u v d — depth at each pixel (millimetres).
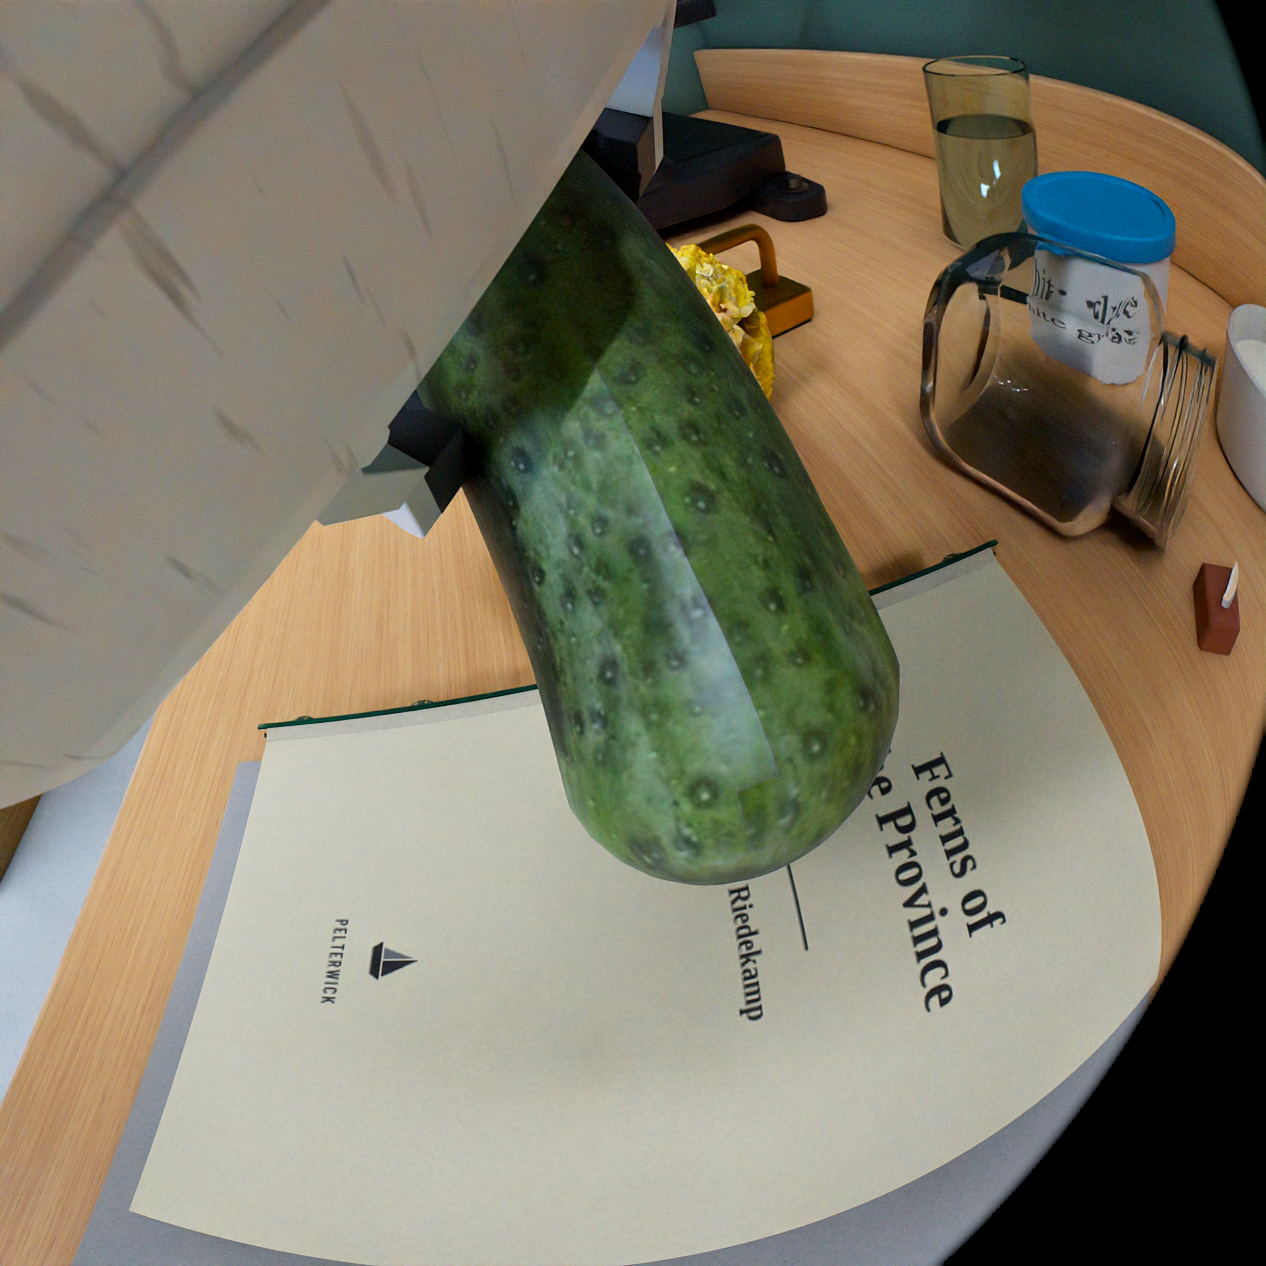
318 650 281
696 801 56
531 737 141
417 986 102
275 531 56
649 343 75
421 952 109
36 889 1213
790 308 268
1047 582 91
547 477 82
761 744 52
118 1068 147
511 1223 50
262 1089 94
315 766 168
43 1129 133
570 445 79
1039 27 132
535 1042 80
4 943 1106
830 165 396
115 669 52
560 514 80
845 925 60
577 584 78
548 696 85
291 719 253
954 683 76
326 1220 64
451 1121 74
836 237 313
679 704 61
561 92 55
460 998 95
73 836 1315
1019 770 50
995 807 50
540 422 83
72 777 56
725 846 53
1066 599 82
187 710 286
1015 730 56
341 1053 96
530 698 150
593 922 95
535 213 63
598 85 59
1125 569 63
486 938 104
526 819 123
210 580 54
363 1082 88
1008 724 59
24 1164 122
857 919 59
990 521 123
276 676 279
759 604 58
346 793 155
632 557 70
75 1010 171
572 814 118
